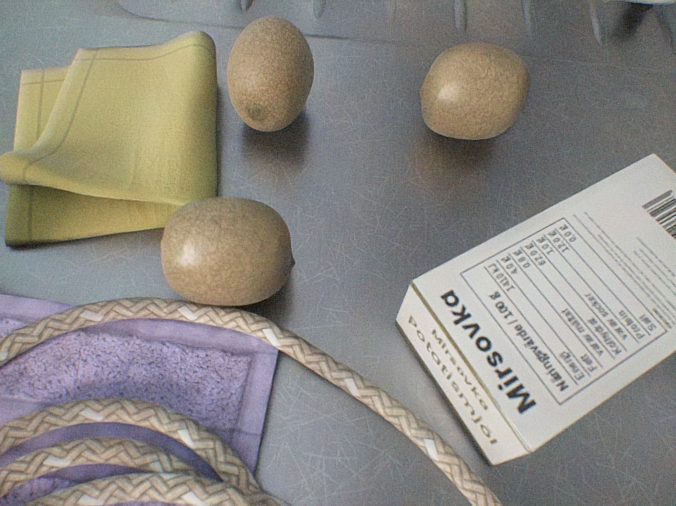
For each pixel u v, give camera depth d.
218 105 0.263
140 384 0.188
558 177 0.254
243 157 0.248
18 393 0.184
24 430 0.171
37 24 0.285
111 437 0.174
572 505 0.181
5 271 0.212
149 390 0.188
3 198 0.229
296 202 0.237
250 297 0.189
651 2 0.300
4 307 0.200
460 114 0.231
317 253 0.225
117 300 0.196
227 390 0.189
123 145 0.227
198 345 0.197
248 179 0.242
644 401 0.201
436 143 0.260
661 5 0.334
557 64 0.294
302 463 0.182
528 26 0.317
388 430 0.190
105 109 0.237
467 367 0.164
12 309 0.199
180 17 0.304
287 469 0.181
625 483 0.186
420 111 0.270
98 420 0.176
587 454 0.190
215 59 0.255
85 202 0.223
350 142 0.257
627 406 0.200
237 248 0.173
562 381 0.161
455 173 0.251
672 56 0.314
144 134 0.228
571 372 0.163
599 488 0.184
